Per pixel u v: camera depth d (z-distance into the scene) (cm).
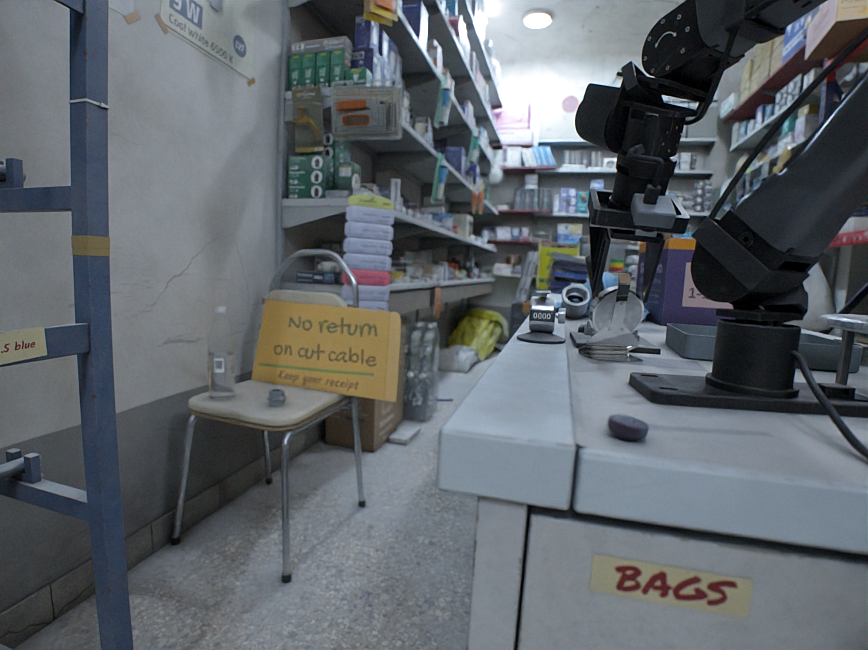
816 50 265.0
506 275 538.0
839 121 29.4
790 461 24.6
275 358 163.1
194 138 140.2
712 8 37.1
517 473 25.9
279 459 199.2
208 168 147.3
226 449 166.3
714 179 496.9
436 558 141.2
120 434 122.7
